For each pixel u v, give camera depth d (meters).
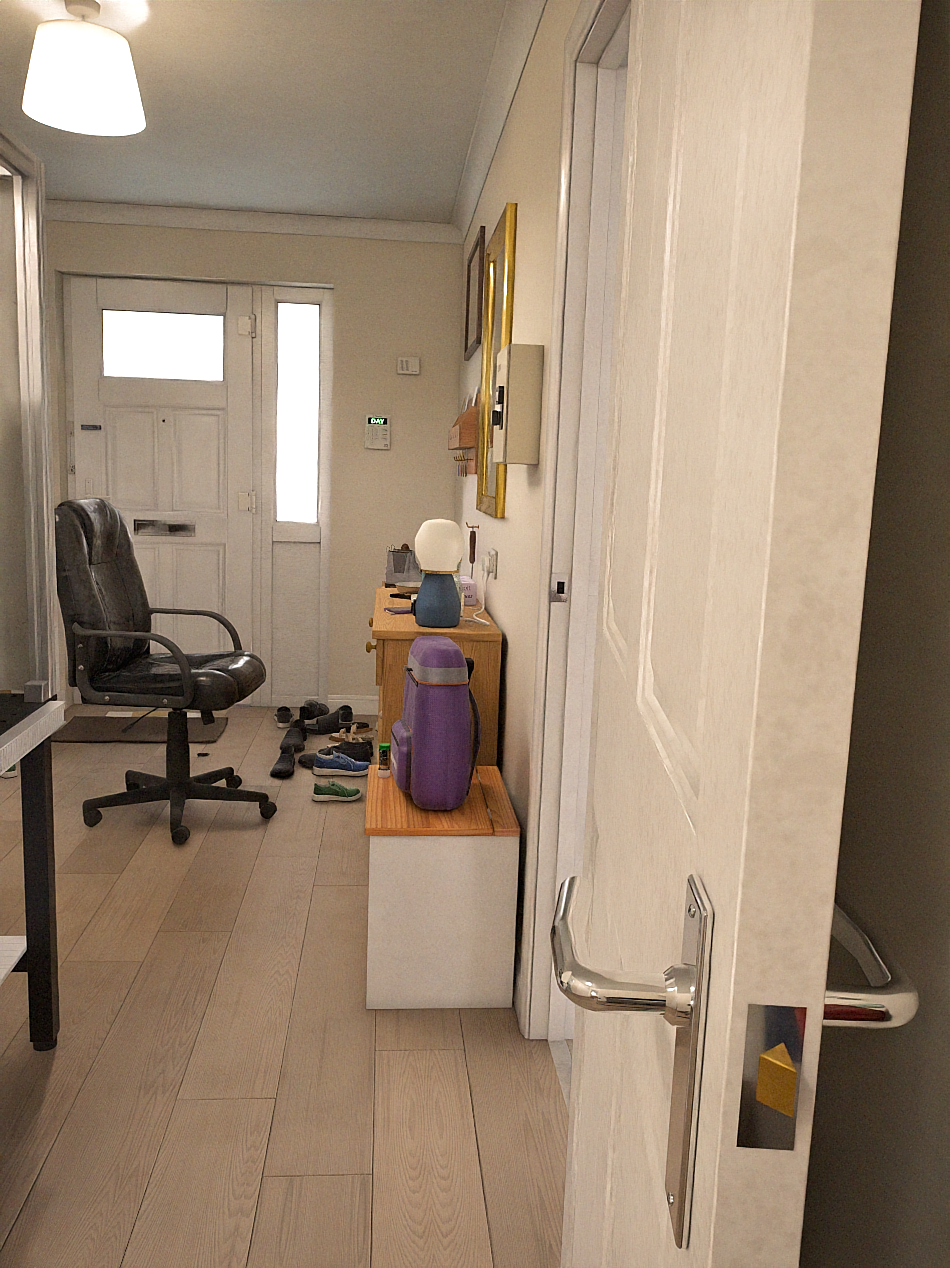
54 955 2.159
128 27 2.780
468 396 4.298
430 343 4.982
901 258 0.695
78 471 5.032
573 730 2.160
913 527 0.671
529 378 2.299
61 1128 1.919
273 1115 1.980
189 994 2.417
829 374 0.358
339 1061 2.168
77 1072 2.094
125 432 5.030
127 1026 2.271
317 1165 1.842
